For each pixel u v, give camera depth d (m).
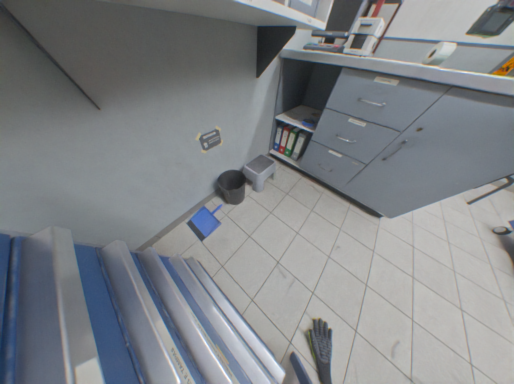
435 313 0.676
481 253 0.903
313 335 0.585
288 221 1.017
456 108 0.464
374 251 0.890
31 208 0.349
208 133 0.696
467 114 0.455
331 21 0.695
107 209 0.515
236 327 0.447
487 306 0.699
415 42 1.227
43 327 0.104
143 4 0.280
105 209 0.509
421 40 1.198
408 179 0.712
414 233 0.990
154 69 0.389
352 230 0.988
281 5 0.310
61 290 0.122
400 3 1.104
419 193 0.716
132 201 0.581
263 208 1.082
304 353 0.573
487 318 0.665
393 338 0.611
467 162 0.525
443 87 0.455
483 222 1.086
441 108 0.488
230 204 1.092
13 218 0.333
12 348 0.094
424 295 0.729
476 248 0.927
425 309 0.687
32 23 0.222
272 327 0.628
